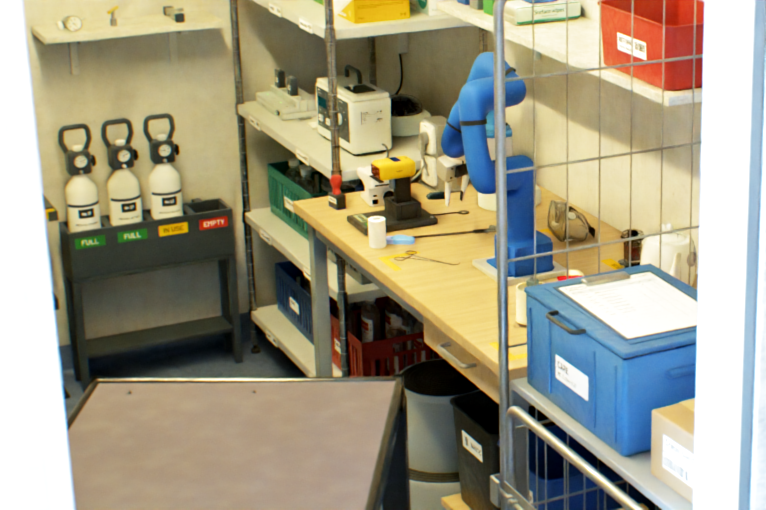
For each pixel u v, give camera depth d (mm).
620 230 4506
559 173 4774
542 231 4472
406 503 3160
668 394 3165
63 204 5535
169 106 5621
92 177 5558
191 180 5729
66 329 5655
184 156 5693
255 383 3052
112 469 2724
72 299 5542
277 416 2918
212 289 5875
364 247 4345
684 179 4176
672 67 3702
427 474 4604
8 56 1843
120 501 2620
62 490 2011
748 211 2365
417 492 4574
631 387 3116
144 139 5609
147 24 5357
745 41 2409
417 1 4965
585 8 4494
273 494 2643
